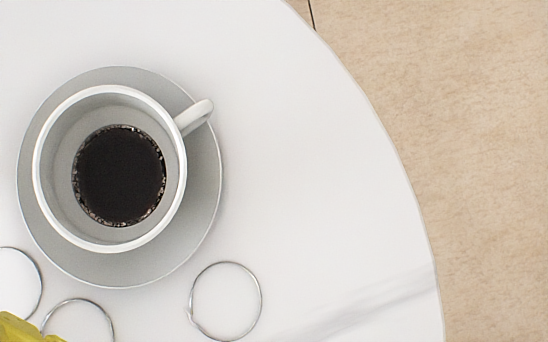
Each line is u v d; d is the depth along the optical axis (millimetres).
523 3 1369
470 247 1337
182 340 587
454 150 1345
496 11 1365
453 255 1334
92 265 572
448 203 1339
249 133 600
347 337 595
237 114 600
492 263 1337
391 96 1344
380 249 601
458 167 1344
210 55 601
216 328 589
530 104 1359
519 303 1336
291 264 595
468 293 1331
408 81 1348
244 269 590
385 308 598
